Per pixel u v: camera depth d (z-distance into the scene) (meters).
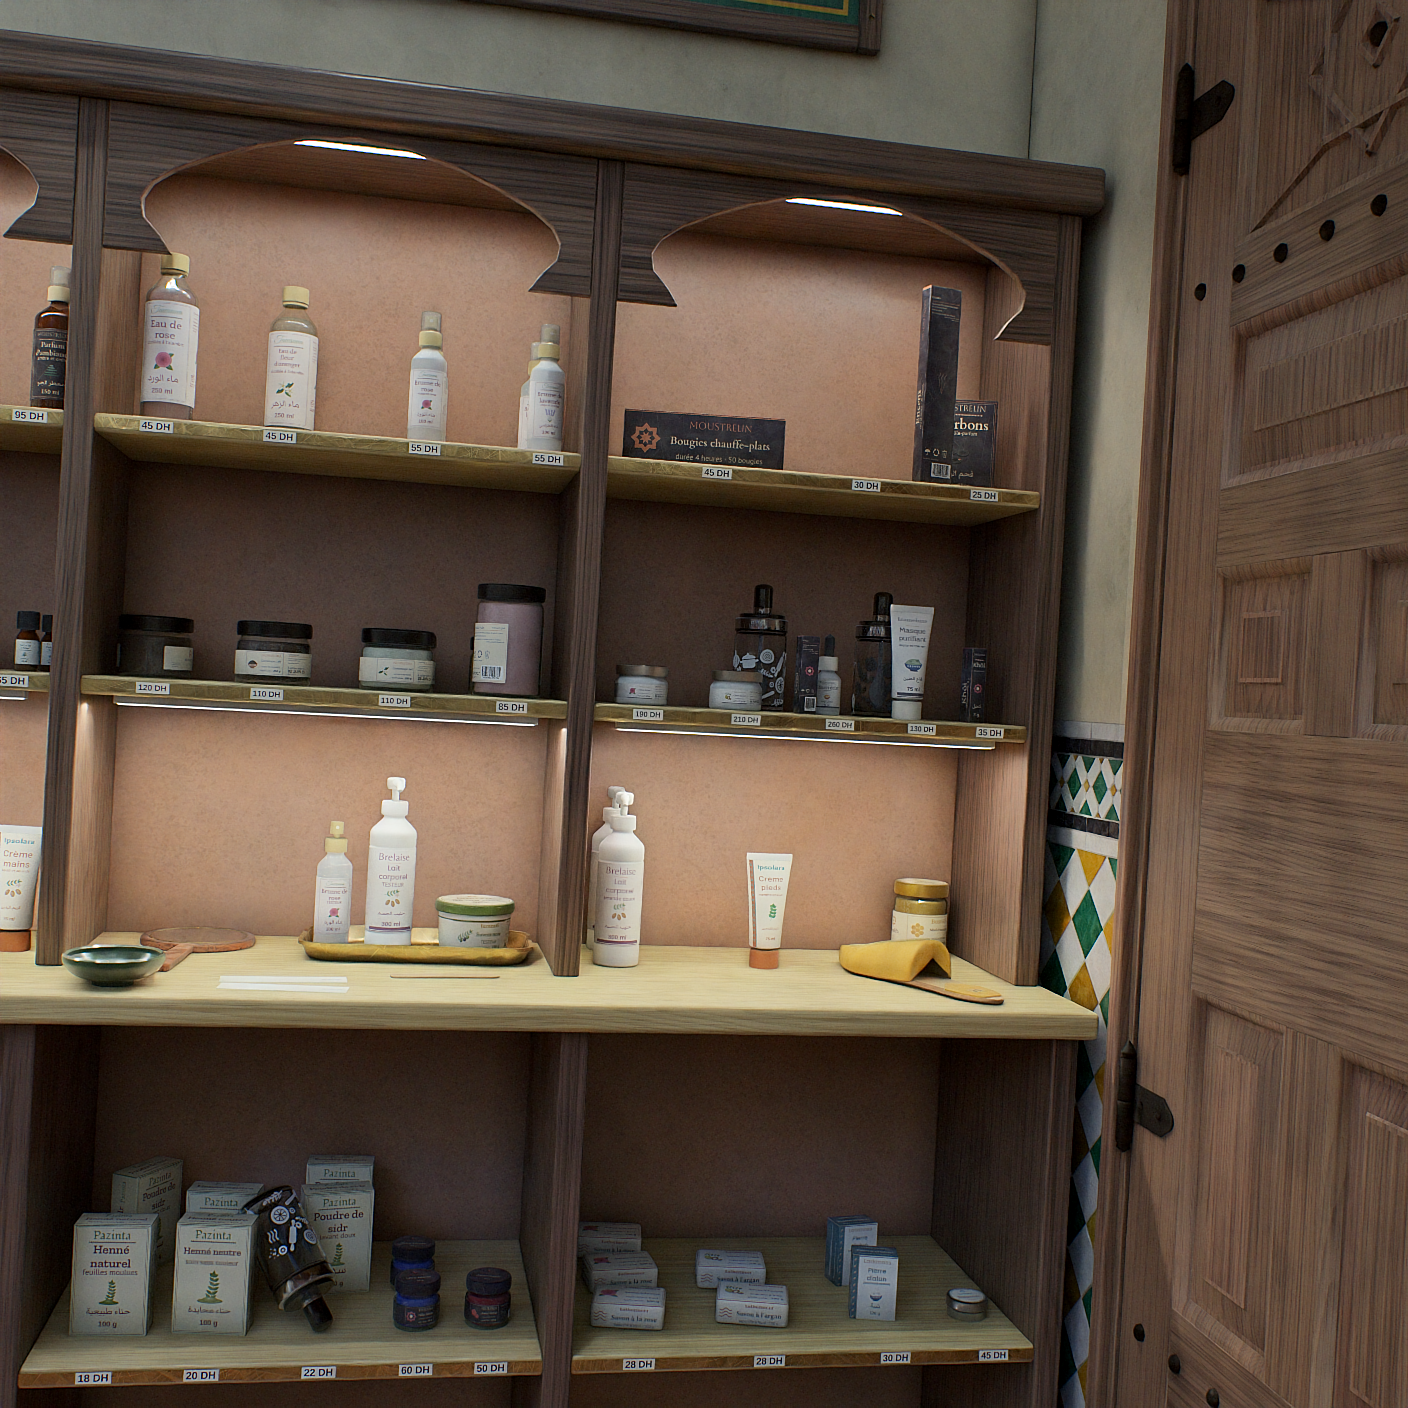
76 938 1.709
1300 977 1.367
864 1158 2.068
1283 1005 1.391
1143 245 1.747
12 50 1.597
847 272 2.040
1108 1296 1.672
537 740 1.976
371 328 1.929
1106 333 1.829
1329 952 1.327
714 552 2.014
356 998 1.571
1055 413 1.847
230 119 1.667
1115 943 1.680
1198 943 1.543
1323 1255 1.315
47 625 1.794
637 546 1.995
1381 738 1.273
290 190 1.907
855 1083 2.063
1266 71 1.529
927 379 1.845
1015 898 1.863
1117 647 1.757
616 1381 2.011
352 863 1.937
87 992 1.528
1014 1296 1.803
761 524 2.025
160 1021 1.528
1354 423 1.349
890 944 1.855
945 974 1.856
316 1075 1.933
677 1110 2.019
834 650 2.047
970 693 1.896
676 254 1.998
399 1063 1.952
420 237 1.938
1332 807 1.334
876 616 1.951
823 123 2.046
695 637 2.012
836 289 2.038
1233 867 1.486
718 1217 2.032
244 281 1.899
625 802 1.811
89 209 1.642
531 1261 1.817
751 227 1.969
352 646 1.932
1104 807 1.765
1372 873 1.274
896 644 1.879
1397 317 1.289
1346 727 1.321
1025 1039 1.812
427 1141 1.960
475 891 1.966
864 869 2.060
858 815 2.057
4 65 1.596
